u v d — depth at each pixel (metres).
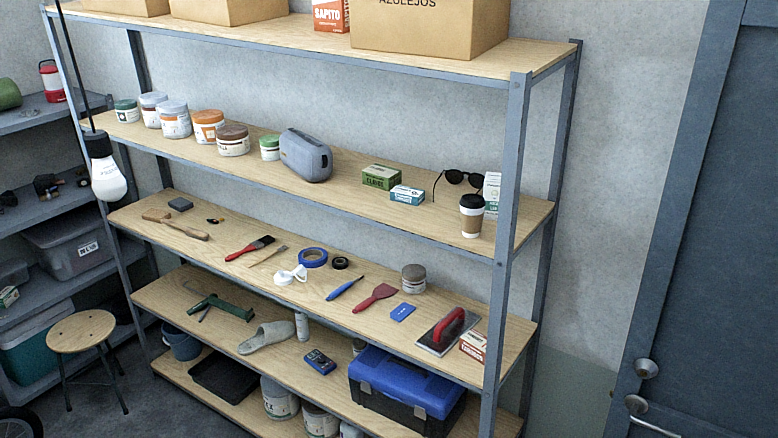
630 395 1.529
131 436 2.710
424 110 1.774
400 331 1.834
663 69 1.343
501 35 1.431
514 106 1.202
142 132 2.204
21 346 2.783
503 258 1.384
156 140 2.127
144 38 2.434
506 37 1.468
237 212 2.556
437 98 1.729
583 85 1.464
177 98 2.479
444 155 1.802
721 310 1.322
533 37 1.486
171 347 2.965
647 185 1.478
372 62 1.367
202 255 2.252
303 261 2.154
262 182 1.805
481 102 1.650
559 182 1.580
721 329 1.341
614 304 1.678
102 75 2.745
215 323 2.577
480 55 1.336
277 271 2.078
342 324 1.877
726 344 1.350
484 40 1.336
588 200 1.588
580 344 1.808
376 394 2.052
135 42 2.462
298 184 1.773
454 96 1.693
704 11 1.249
